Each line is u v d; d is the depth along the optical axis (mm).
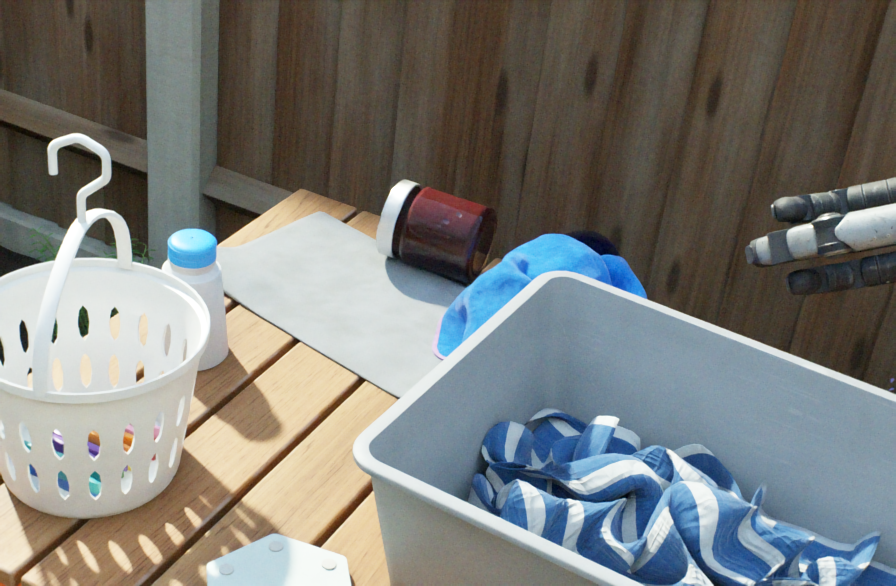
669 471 1032
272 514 994
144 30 2117
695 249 1838
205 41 2023
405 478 842
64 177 2334
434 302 1254
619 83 1779
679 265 1858
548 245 1200
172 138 2109
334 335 1192
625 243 1886
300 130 2059
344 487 1027
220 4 2020
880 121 1645
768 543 952
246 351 1161
